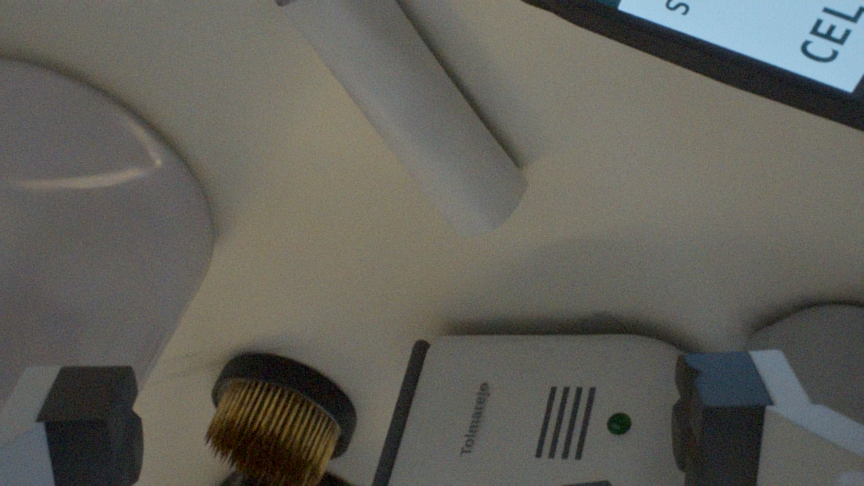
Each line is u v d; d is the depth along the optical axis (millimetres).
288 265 403
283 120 348
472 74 312
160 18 332
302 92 337
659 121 304
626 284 356
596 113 309
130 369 179
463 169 313
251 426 442
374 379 441
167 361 479
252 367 446
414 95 300
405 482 365
